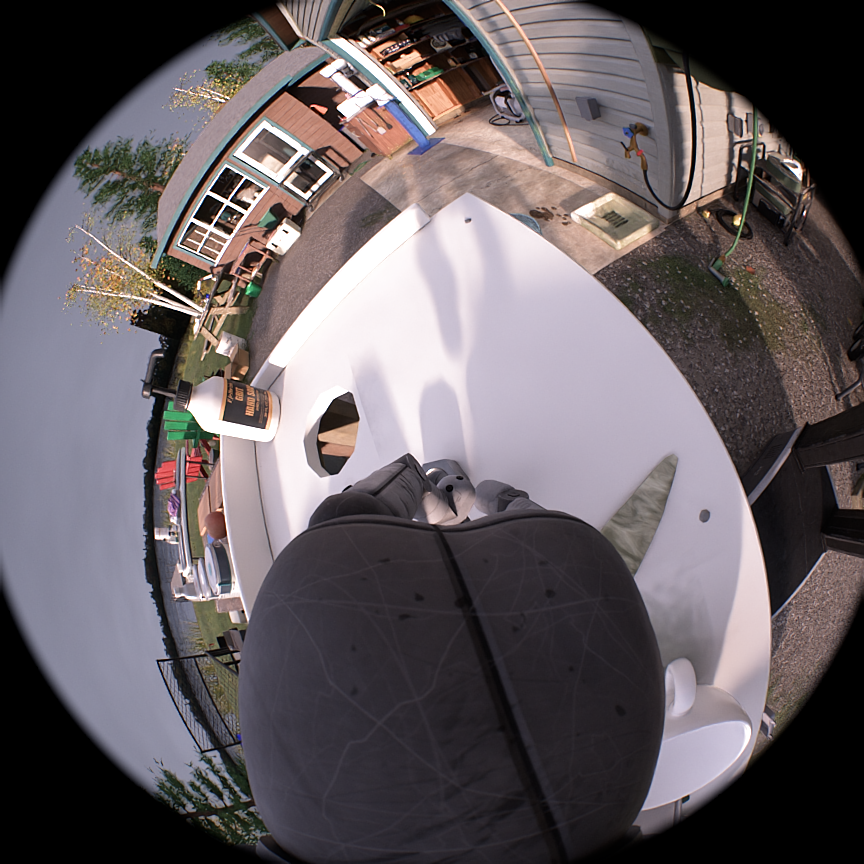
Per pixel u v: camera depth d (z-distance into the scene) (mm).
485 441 179
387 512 54
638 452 127
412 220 242
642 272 830
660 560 107
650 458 122
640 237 823
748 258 470
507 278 189
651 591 106
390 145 2154
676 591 96
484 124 1588
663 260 768
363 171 2708
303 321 306
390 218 1881
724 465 94
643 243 821
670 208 547
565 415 154
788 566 221
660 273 781
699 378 684
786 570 223
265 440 333
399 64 964
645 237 813
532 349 171
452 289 216
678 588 96
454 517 122
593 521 135
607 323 145
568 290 162
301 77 1620
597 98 341
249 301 3886
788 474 294
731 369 596
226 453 323
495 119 1501
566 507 145
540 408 163
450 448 193
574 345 156
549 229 1099
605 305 146
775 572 255
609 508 131
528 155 1235
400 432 219
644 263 820
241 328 3713
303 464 288
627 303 869
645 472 123
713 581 83
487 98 1676
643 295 829
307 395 307
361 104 1269
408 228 250
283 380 354
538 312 172
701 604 84
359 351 266
